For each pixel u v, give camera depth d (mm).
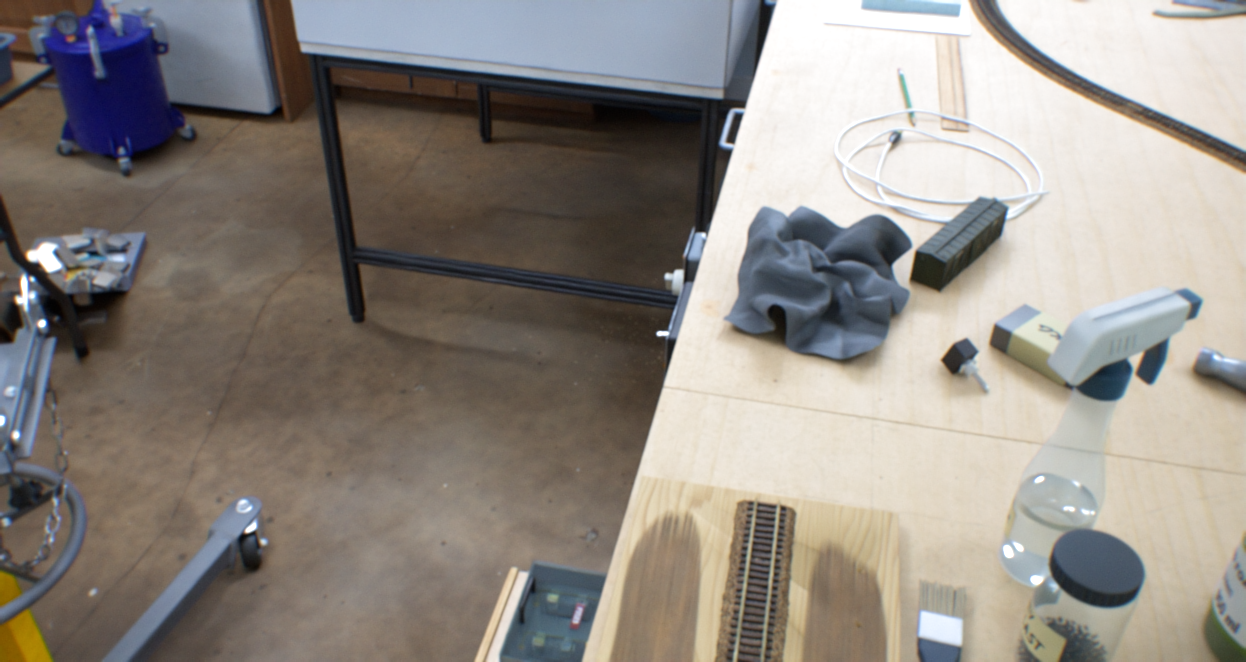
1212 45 1644
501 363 2706
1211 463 924
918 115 1441
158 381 2631
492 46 2273
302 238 3145
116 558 2193
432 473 2398
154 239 3129
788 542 825
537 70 2288
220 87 3656
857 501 883
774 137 1385
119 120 3354
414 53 2323
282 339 2769
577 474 2403
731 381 1000
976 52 1609
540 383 2647
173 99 3724
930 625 772
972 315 1087
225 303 2888
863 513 856
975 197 1273
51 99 3836
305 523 2276
